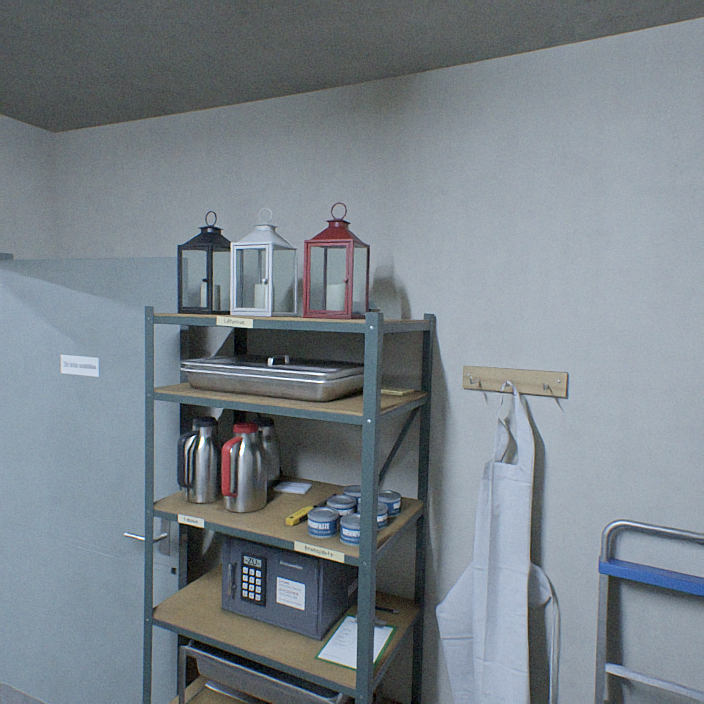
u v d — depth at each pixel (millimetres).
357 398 1543
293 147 1902
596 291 1513
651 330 1462
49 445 2125
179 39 1535
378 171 1770
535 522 1622
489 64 1602
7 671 2311
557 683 1625
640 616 1518
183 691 1693
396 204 1750
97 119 2216
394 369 1787
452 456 1720
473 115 1629
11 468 2232
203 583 1863
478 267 1649
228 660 1620
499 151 1603
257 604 1632
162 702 1938
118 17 1435
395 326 1406
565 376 1546
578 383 1547
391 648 1533
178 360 1819
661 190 1434
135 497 1942
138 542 1948
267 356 1859
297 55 1603
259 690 1595
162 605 1725
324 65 1661
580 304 1532
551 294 1564
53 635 2175
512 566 1561
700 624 1459
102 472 2008
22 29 1524
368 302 1517
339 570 1640
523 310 1599
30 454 2177
